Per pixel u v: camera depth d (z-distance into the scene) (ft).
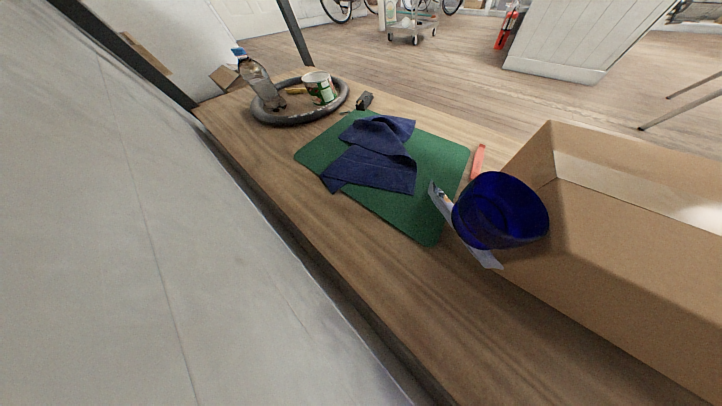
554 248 0.464
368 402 0.438
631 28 2.941
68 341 0.181
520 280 0.708
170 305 0.284
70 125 0.452
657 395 0.573
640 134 2.540
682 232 0.451
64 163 0.348
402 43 6.289
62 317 0.191
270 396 0.281
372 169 1.239
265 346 0.349
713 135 2.512
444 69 4.438
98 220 0.306
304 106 1.911
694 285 0.373
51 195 0.283
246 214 0.887
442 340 0.664
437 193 0.929
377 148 1.378
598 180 0.567
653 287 0.371
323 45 6.181
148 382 0.199
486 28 8.072
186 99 1.824
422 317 0.710
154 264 0.317
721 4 7.171
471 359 0.630
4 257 0.195
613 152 0.659
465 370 0.613
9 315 0.169
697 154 2.246
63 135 0.406
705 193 0.531
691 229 0.456
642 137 2.492
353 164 1.269
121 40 1.388
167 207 0.473
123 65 1.745
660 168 0.602
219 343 0.290
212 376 0.247
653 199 0.517
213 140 1.967
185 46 2.898
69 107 0.512
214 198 0.750
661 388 0.583
